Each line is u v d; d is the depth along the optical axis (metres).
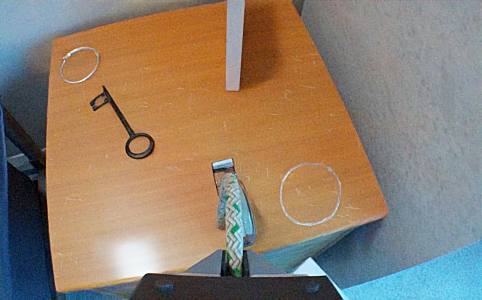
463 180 0.327
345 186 0.442
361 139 0.551
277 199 0.431
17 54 0.580
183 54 0.529
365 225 0.592
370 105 0.500
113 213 0.412
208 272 0.153
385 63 0.434
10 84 0.640
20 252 0.545
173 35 0.547
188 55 0.528
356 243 0.642
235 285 0.117
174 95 0.493
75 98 0.486
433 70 0.342
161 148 0.455
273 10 0.584
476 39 0.266
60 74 0.506
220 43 0.542
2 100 0.671
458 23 0.283
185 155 0.452
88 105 0.481
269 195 0.433
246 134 0.470
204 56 0.528
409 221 0.449
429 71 0.350
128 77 0.505
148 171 0.440
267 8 0.586
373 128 0.506
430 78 0.351
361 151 0.466
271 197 0.432
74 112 0.475
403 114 0.421
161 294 0.106
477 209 0.308
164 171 0.441
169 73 0.511
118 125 0.468
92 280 0.372
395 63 0.412
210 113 0.482
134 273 0.381
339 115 0.491
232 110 0.486
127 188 0.428
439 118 0.351
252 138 0.468
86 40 0.539
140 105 0.484
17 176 0.615
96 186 0.426
